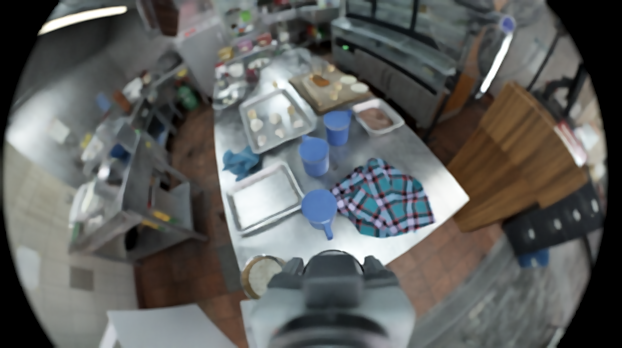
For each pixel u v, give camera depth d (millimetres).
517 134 374
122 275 970
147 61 1765
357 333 52
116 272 916
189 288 1132
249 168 613
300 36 3774
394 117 572
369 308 72
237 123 761
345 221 470
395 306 68
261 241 475
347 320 58
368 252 417
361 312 70
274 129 693
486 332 532
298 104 723
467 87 1144
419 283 940
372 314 67
